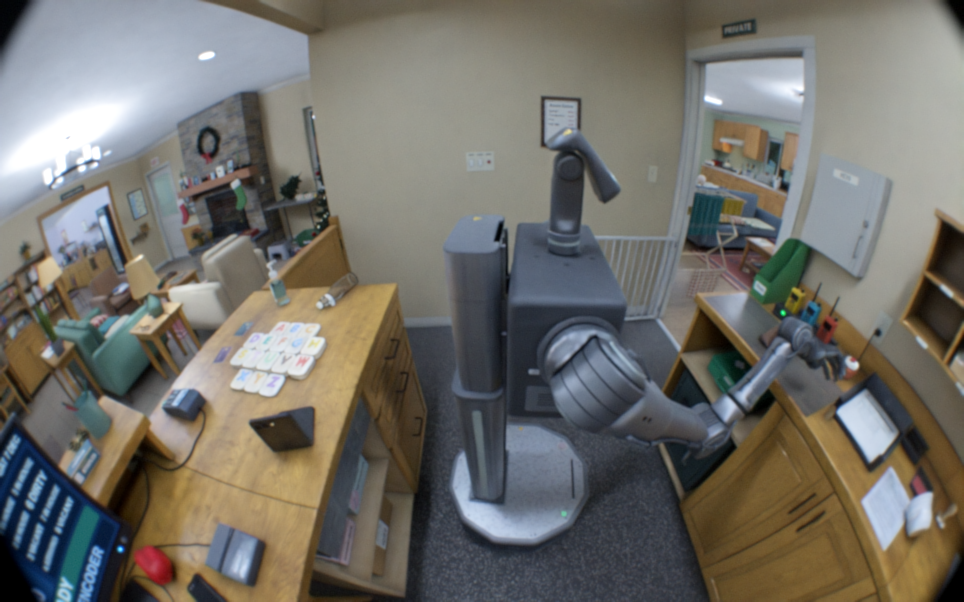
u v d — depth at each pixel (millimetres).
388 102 1550
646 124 1640
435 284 2224
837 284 687
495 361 627
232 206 4024
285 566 314
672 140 1685
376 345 893
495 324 578
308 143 3773
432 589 849
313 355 787
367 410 816
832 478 325
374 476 905
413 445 1214
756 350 723
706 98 4132
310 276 1567
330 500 488
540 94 1563
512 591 843
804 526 335
